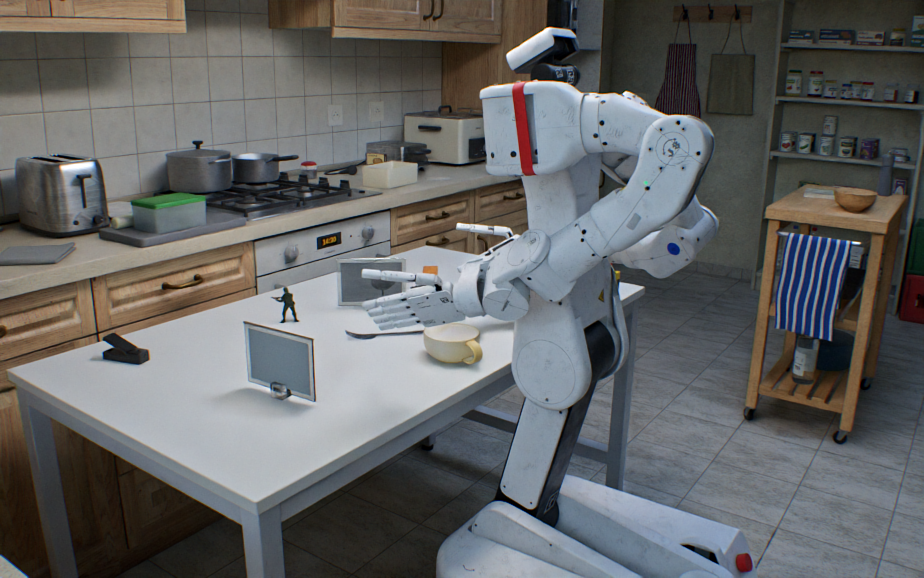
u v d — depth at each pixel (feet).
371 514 7.893
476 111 11.989
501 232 6.049
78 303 5.891
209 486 3.898
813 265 8.804
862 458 9.050
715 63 15.731
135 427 4.387
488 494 8.296
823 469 8.811
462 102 12.098
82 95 7.508
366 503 8.088
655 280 16.398
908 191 14.358
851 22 14.271
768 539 7.499
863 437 9.570
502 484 5.427
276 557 3.909
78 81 7.447
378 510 7.966
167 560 7.058
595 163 4.831
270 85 9.446
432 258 8.175
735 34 15.556
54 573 5.553
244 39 9.003
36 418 5.192
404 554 7.256
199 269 6.813
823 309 8.830
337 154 10.613
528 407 5.151
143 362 5.301
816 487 8.430
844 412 9.228
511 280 4.106
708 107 15.991
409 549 7.333
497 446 9.332
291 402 4.759
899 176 14.393
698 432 9.719
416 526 7.703
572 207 4.646
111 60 7.693
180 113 8.474
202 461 4.040
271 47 9.352
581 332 4.688
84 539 6.266
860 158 14.155
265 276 7.426
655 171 3.603
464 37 10.704
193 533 7.465
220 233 6.806
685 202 3.923
